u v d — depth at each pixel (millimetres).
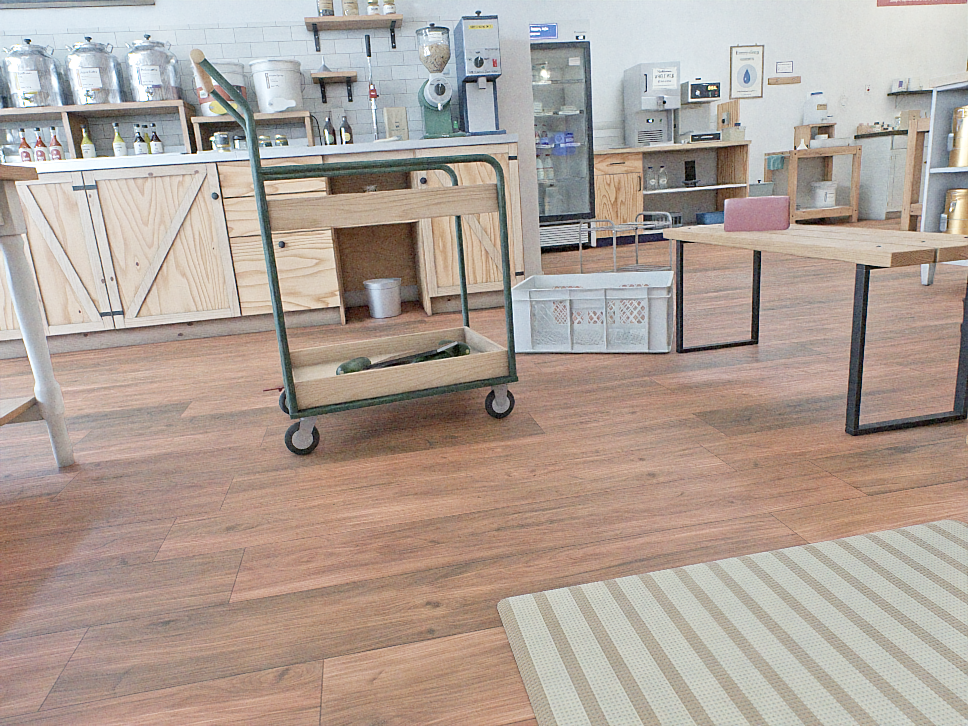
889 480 1389
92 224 3194
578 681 887
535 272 4265
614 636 968
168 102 3384
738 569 1107
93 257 3225
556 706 847
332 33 3721
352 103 3824
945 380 1972
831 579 1062
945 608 974
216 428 2036
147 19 3554
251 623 1075
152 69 3353
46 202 3141
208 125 3586
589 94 6018
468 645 985
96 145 3636
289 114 3501
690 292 3721
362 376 1764
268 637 1037
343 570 1208
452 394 2197
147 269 3291
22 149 3373
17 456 1924
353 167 1624
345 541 1309
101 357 3185
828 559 1116
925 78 7377
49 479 1735
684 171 7085
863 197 7368
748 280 3971
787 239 1818
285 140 3591
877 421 1704
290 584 1176
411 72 3844
